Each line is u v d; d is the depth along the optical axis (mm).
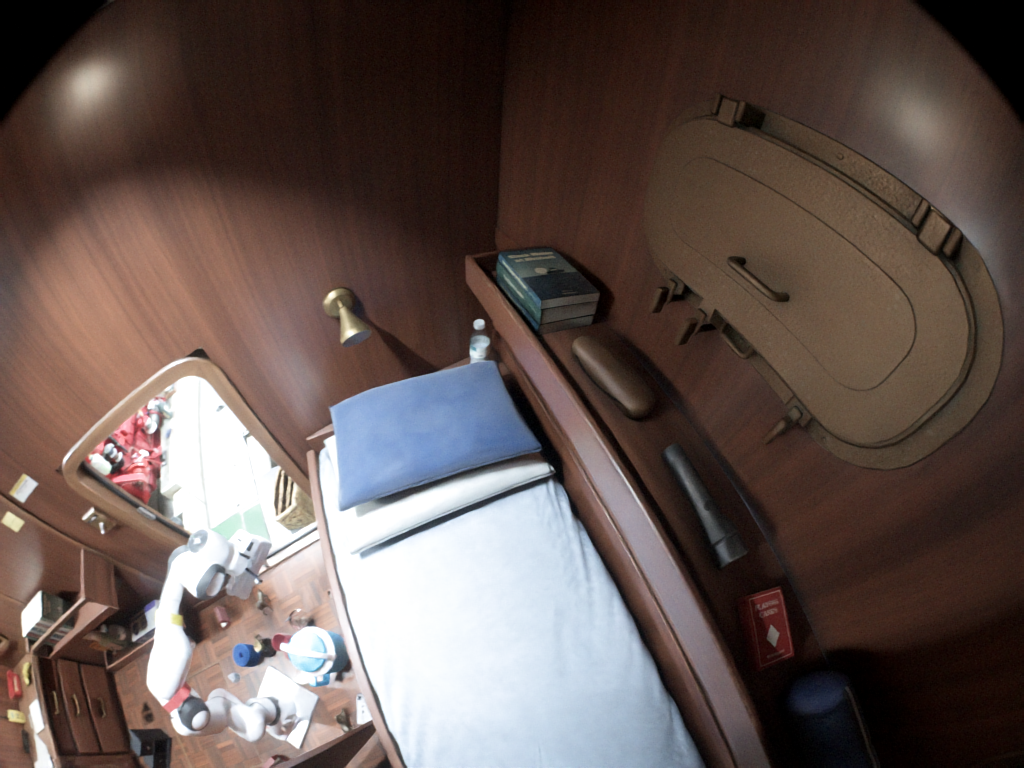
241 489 2126
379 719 673
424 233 724
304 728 1007
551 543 893
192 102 173
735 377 369
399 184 581
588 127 372
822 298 197
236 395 706
